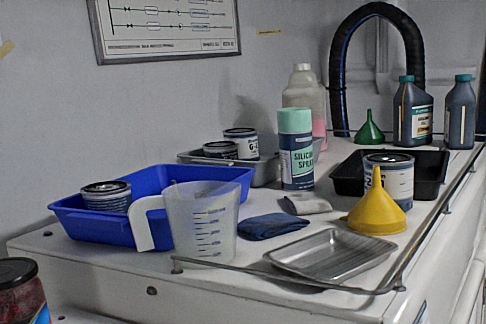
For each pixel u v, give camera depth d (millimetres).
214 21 1422
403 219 765
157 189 1022
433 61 1947
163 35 1243
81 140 1061
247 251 722
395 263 657
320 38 2082
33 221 978
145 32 1188
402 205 829
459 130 1290
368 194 774
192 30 1340
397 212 765
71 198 824
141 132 1216
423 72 1807
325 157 1306
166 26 1250
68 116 1027
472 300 787
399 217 762
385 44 1943
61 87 1006
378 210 758
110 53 1100
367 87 2100
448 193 945
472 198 946
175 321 679
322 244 716
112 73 1119
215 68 1458
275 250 666
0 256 924
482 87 1870
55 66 990
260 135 1347
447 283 706
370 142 1433
